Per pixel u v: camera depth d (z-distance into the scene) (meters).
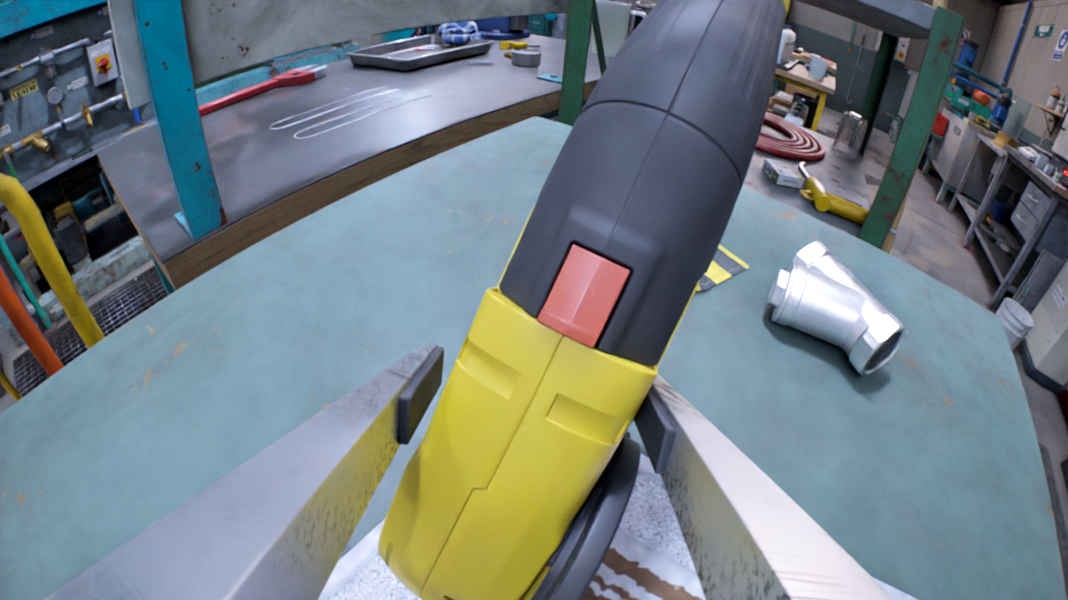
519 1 0.603
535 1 0.631
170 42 0.263
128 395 0.228
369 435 0.064
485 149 0.535
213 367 0.258
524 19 1.203
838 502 0.206
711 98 0.077
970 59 3.163
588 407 0.079
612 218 0.077
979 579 0.148
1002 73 2.857
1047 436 1.103
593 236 0.077
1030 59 2.248
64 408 0.208
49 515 0.151
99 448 0.194
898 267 0.408
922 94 0.376
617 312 0.077
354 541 0.188
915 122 0.399
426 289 0.331
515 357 0.082
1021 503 0.179
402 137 0.560
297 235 0.378
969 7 3.190
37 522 0.145
